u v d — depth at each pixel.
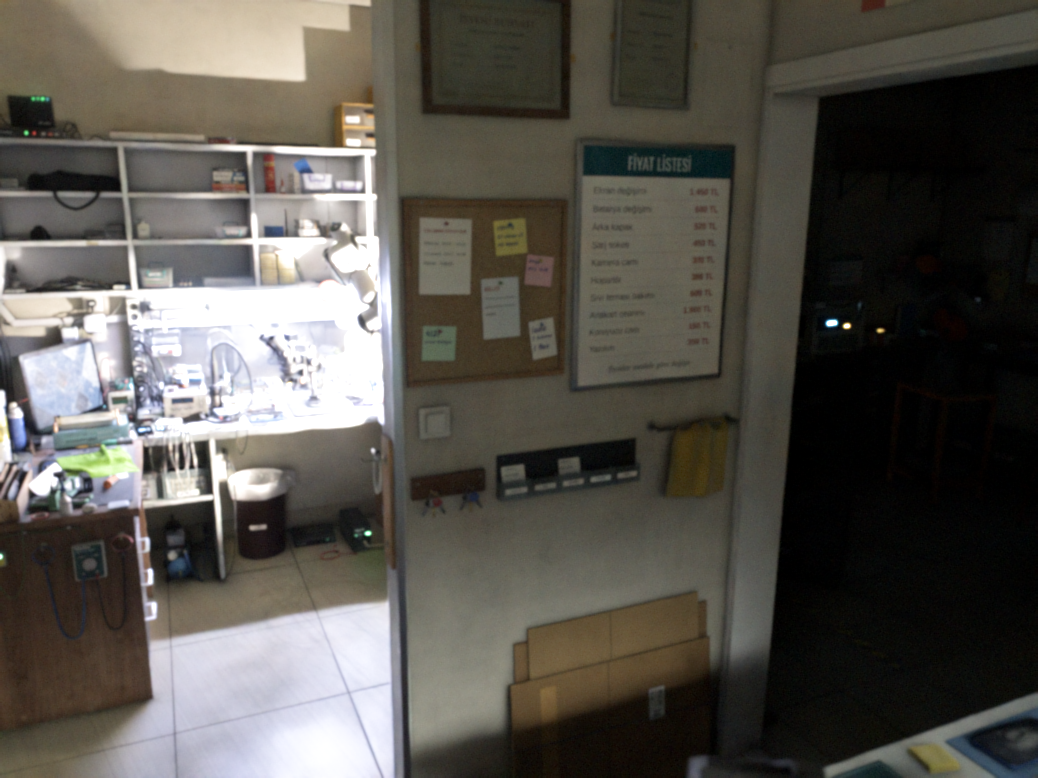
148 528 4.207
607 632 2.382
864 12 1.900
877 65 1.868
